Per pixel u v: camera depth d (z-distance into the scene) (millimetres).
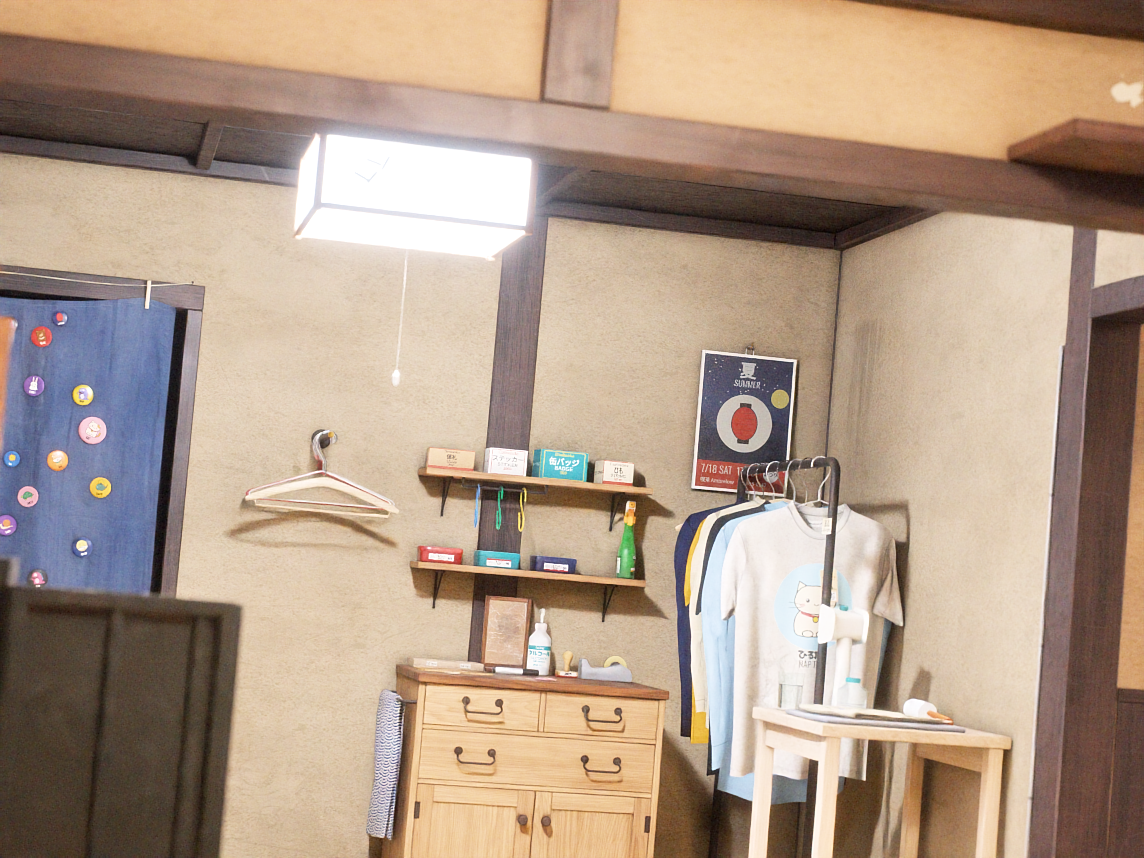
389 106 3559
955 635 5674
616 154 3631
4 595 2937
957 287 5888
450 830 6075
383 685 6506
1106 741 5023
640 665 6664
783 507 5970
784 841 6729
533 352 6637
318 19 3570
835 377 6799
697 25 3698
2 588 2937
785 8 3731
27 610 2941
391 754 6146
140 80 3481
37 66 3450
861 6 3758
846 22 3751
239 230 6482
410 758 6095
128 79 3477
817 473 6804
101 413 6360
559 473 6517
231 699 3036
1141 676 5054
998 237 5647
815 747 5279
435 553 6449
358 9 3584
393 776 6125
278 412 6481
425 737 6068
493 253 5109
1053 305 5278
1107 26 3790
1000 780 5263
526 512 6616
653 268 6729
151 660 2996
